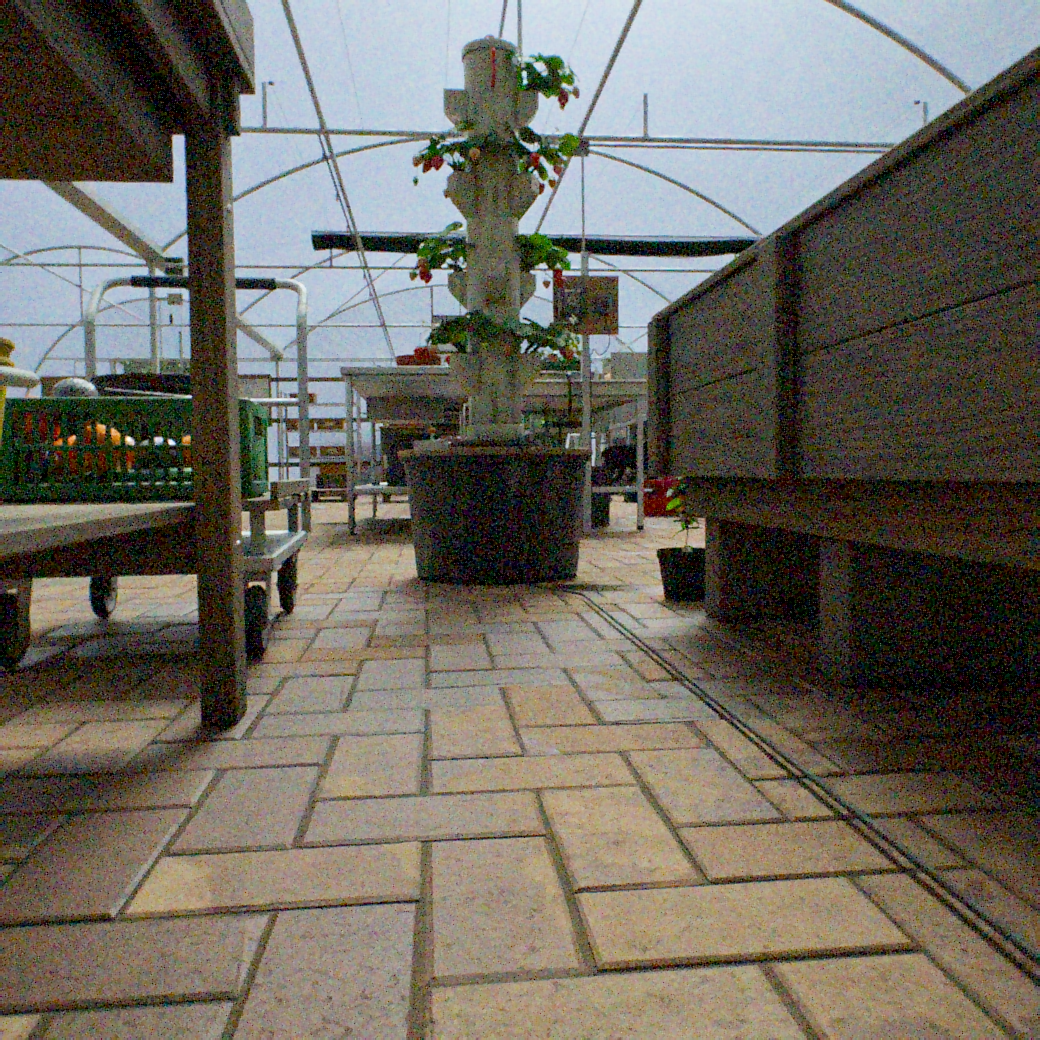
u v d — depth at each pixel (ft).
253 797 2.911
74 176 3.512
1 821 2.728
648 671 4.655
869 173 3.333
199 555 3.695
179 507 3.526
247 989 1.841
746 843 2.502
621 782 3.017
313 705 4.058
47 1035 1.686
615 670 4.686
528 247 8.851
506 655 5.102
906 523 3.585
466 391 8.812
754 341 4.628
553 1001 1.773
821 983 1.823
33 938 2.042
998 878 2.288
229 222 3.768
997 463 2.663
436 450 8.148
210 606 3.708
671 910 2.126
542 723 3.722
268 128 14.541
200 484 3.683
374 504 21.154
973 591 4.268
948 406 2.909
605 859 2.413
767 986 1.823
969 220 2.779
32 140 3.131
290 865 2.399
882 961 1.902
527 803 2.823
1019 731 3.525
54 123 2.983
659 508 20.159
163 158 3.475
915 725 3.615
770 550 6.132
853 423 3.563
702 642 5.405
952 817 2.673
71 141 3.145
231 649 3.724
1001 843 2.487
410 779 3.063
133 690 4.380
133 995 1.811
